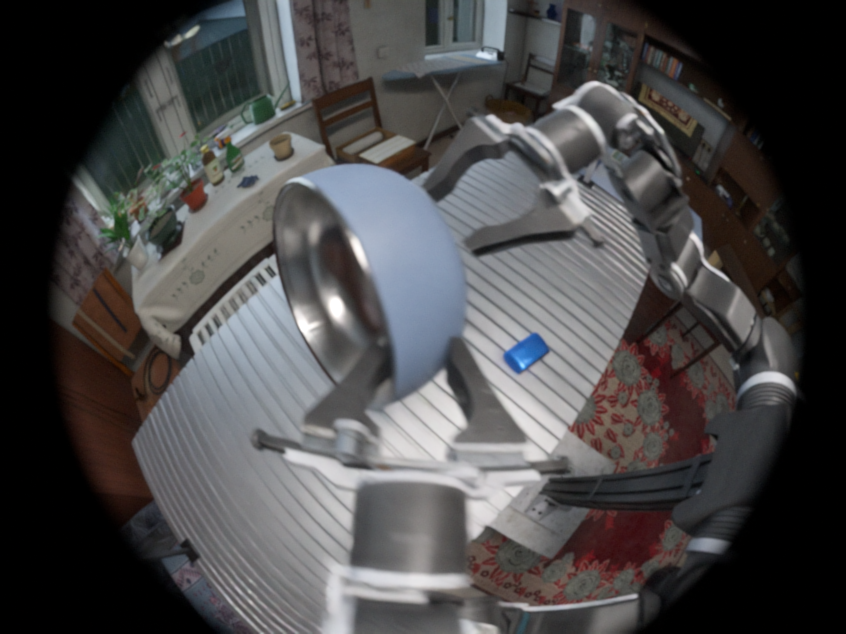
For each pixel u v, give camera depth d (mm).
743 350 186
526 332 644
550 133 193
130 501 466
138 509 512
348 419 151
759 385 140
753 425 121
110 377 806
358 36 1085
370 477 122
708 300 243
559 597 789
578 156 197
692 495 175
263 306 675
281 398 572
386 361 190
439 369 227
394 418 560
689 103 1169
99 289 592
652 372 1356
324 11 723
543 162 211
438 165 245
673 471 261
